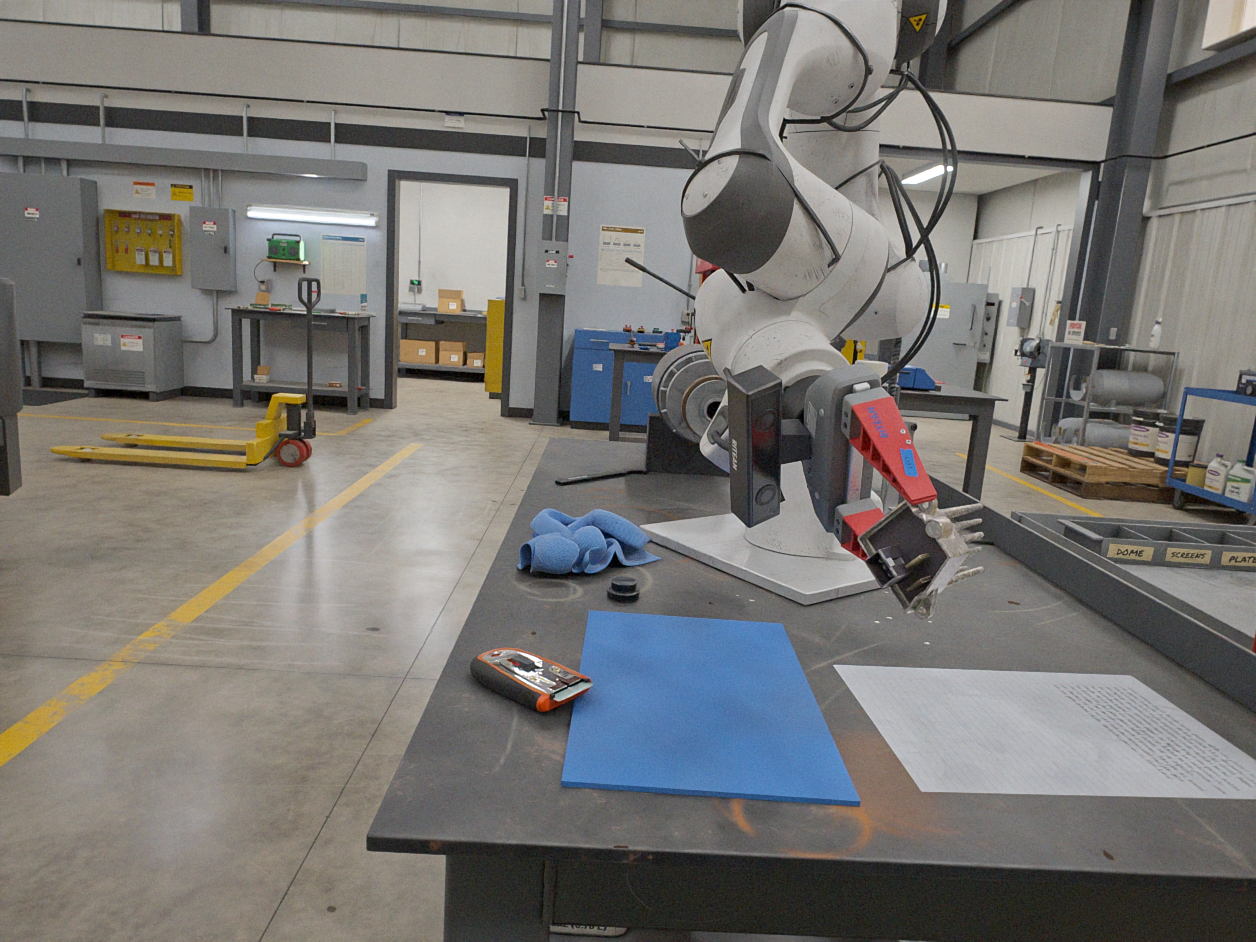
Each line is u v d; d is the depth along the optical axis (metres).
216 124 7.804
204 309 8.140
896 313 1.010
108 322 7.620
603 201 8.012
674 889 0.562
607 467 1.666
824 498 0.617
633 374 7.780
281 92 7.772
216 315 8.086
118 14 13.036
